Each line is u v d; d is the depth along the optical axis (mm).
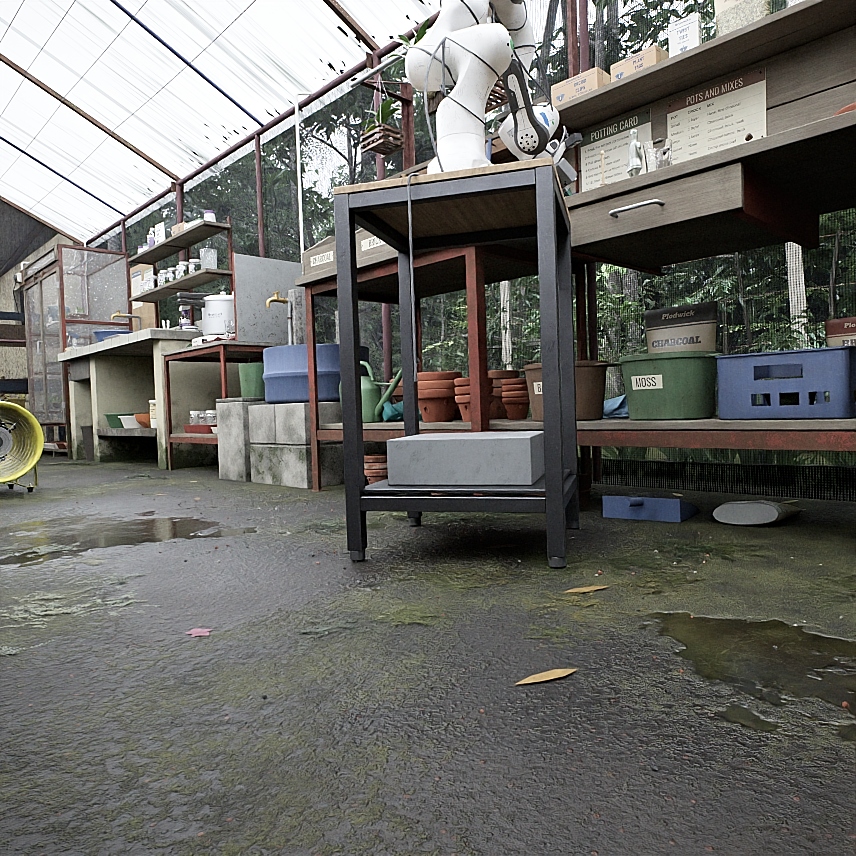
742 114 1948
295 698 738
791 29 1759
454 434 1592
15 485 3287
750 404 1475
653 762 583
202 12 3419
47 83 4392
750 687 725
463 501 1314
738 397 1493
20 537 1821
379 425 2394
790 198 1630
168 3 3426
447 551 1454
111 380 4863
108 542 1702
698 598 1053
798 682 734
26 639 968
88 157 5129
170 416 3881
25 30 3941
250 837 498
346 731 659
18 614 1096
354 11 3157
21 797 562
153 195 5422
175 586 1239
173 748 636
